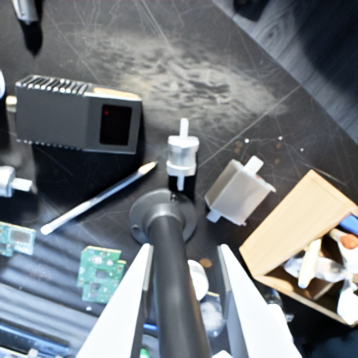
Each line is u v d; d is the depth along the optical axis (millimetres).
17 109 230
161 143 301
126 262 381
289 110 296
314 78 964
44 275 378
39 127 240
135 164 310
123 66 259
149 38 248
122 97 244
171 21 243
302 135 312
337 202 285
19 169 300
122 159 306
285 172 334
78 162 303
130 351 90
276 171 332
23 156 293
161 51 255
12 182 288
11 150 288
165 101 279
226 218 360
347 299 268
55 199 322
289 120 302
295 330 500
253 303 108
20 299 394
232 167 309
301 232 309
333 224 283
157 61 260
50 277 381
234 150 313
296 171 335
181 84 273
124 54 253
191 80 272
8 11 227
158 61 260
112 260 375
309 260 279
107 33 242
